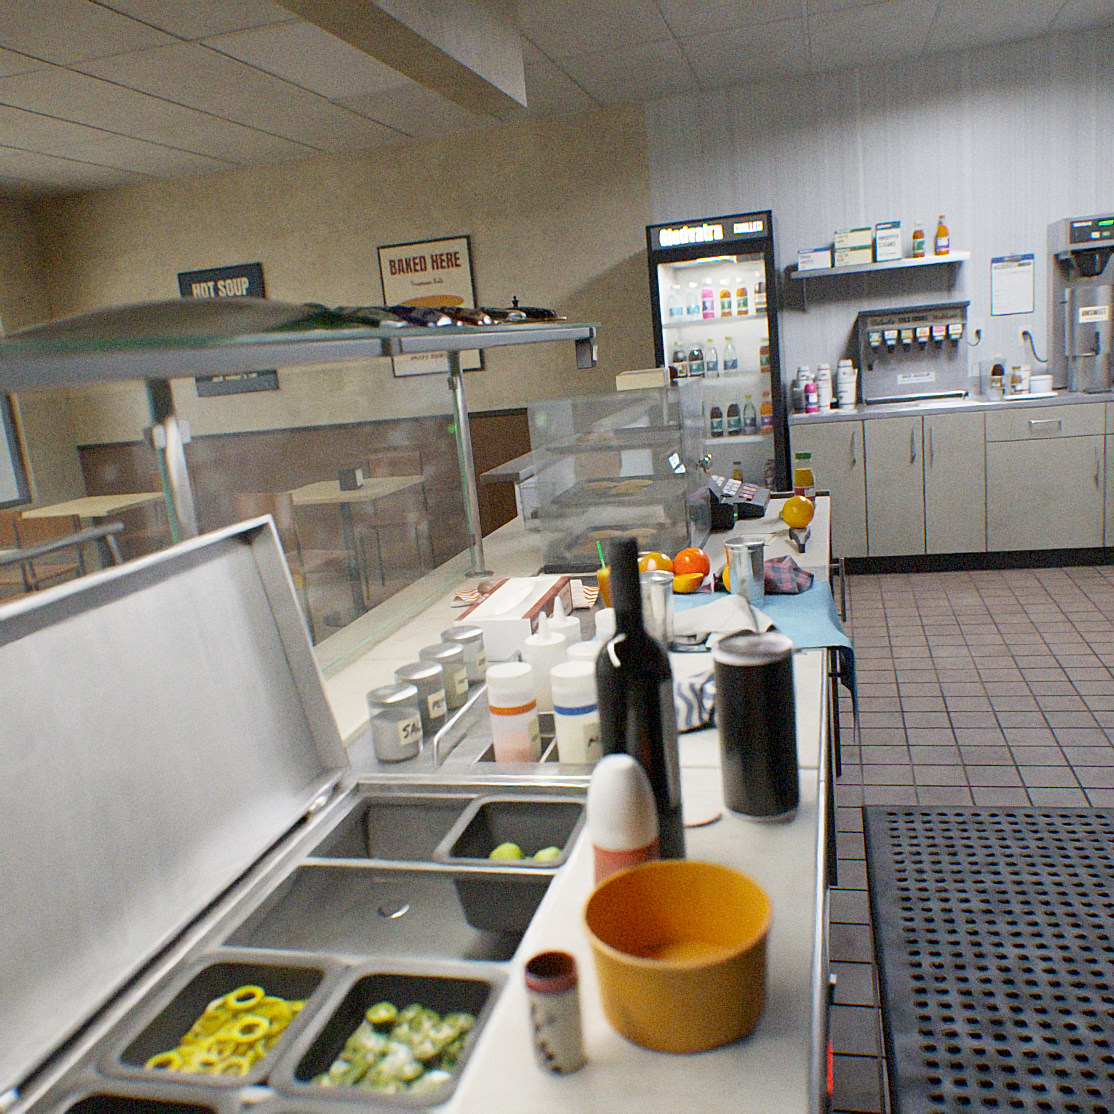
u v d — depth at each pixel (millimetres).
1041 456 5379
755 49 5206
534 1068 753
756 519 2853
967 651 4353
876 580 5647
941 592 5283
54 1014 883
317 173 6704
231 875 1088
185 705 1132
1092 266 5354
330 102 5397
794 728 1082
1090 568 5450
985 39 5473
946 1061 1995
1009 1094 1897
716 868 855
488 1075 751
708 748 1294
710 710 1352
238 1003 949
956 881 2632
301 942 1192
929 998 2182
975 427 5425
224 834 1148
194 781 1120
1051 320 5694
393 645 1908
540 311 2092
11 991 855
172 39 4139
